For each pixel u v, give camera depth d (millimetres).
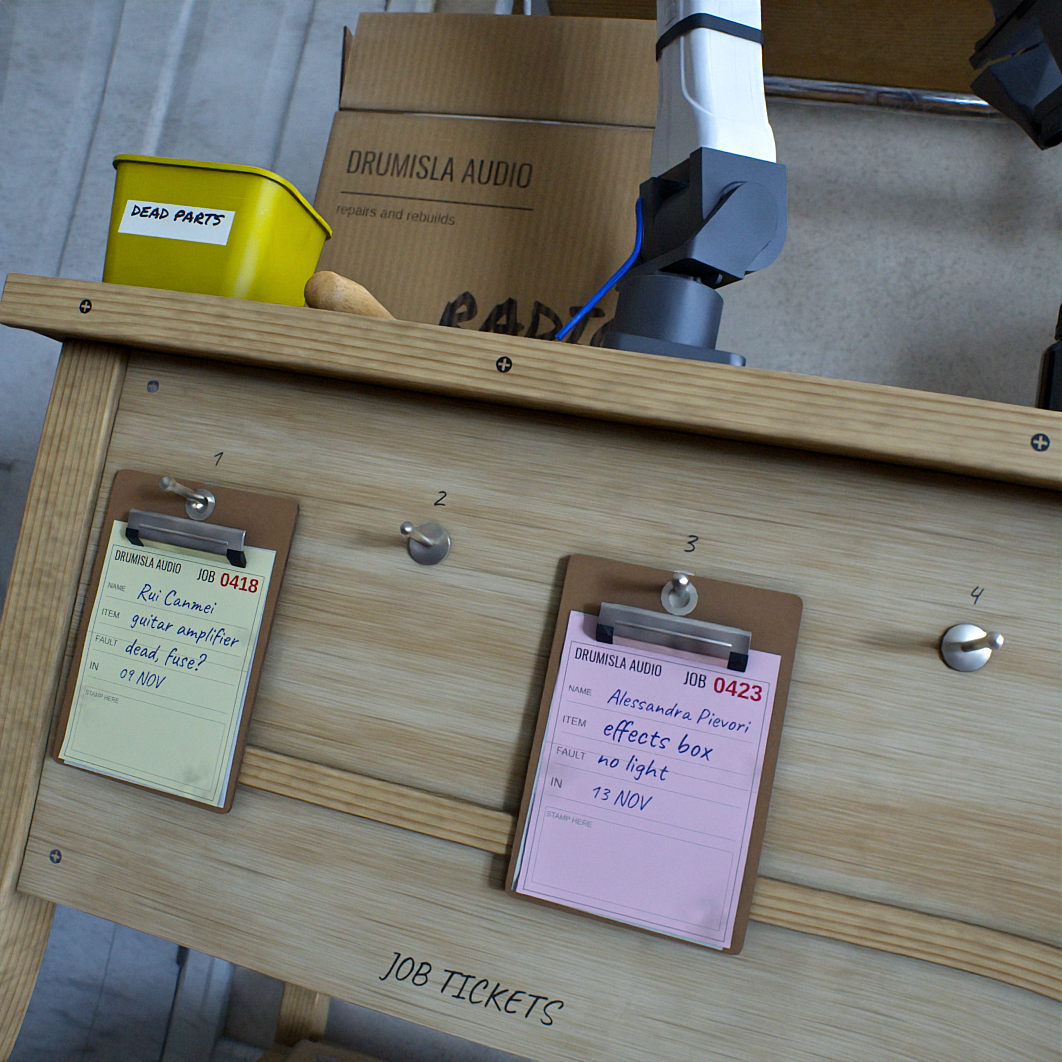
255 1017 1018
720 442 400
